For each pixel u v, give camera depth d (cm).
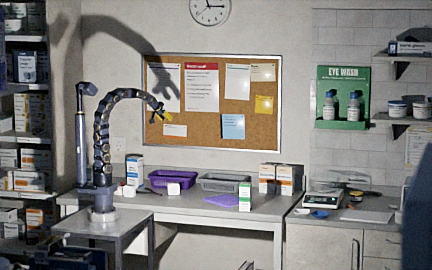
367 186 502.7
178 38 522.3
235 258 536.0
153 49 528.2
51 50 503.7
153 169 539.7
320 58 498.6
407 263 160.8
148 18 525.7
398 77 487.6
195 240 541.8
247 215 464.7
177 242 545.7
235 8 508.9
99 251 365.2
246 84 513.4
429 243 159.0
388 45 468.8
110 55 537.2
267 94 511.0
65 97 523.5
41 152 530.5
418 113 471.8
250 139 518.8
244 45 511.1
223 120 521.5
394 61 471.0
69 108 529.3
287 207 476.3
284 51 504.7
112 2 530.8
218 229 536.0
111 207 456.1
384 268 444.4
